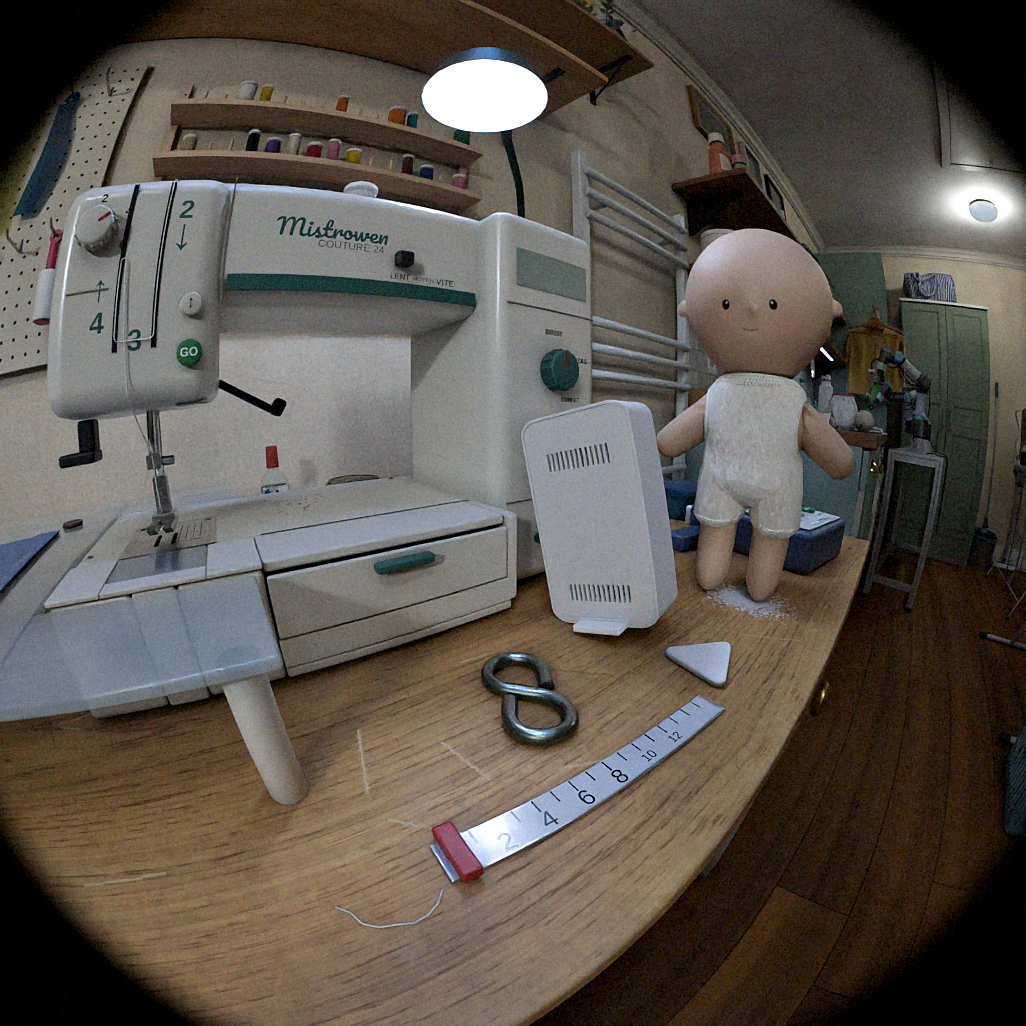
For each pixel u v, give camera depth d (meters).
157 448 0.193
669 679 0.215
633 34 0.852
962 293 1.772
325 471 0.634
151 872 0.068
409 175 0.536
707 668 0.214
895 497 2.374
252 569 0.179
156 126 0.292
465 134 0.577
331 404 0.619
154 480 0.203
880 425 2.256
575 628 0.267
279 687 0.197
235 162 0.376
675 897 0.096
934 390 1.985
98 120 0.206
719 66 1.021
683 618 0.284
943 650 1.143
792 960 0.321
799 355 0.239
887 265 2.273
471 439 0.316
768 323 0.231
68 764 0.093
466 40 0.443
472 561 0.266
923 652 1.178
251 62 0.336
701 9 0.691
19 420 0.289
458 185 0.605
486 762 0.160
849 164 1.406
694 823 0.120
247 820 0.110
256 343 0.521
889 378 2.033
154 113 0.277
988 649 1.019
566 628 0.277
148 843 0.080
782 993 0.256
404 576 0.236
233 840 0.098
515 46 0.465
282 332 0.543
